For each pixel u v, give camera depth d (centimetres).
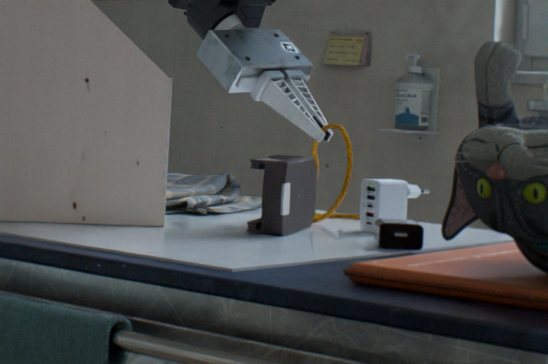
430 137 333.8
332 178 351.5
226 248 125.2
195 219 151.0
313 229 147.1
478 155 93.5
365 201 147.9
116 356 108.6
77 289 118.0
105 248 120.2
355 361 97.0
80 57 139.8
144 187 140.8
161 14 390.9
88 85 139.9
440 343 95.9
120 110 140.5
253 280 107.3
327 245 132.3
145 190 140.9
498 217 95.3
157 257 116.4
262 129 366.3
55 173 139.1
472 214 99.3
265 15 367.8
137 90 140.9
